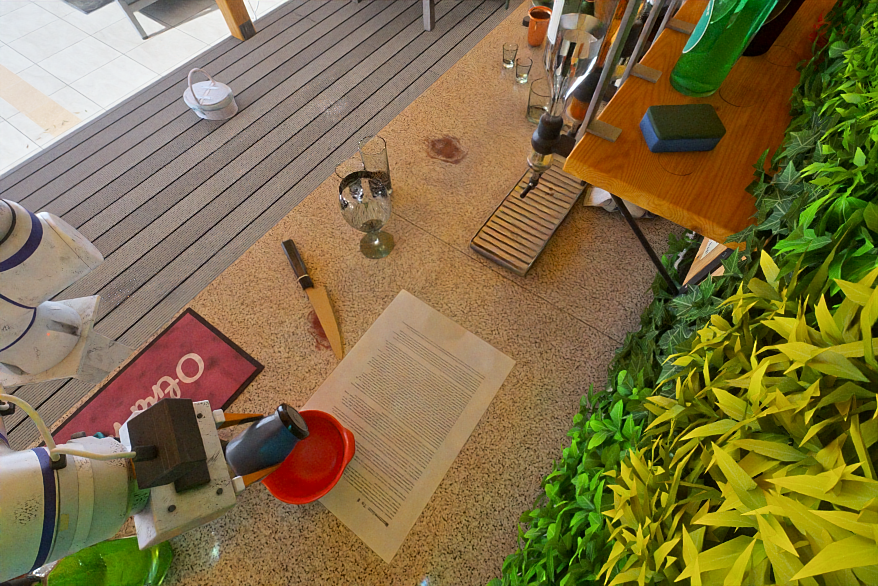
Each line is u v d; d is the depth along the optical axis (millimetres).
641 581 214
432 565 623
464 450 704
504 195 988
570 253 902
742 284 364
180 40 2970
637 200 537
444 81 1211
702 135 529
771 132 572
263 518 658
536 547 479
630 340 686
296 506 666
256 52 2884
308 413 669
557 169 1001
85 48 2938
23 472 310
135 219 2148
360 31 2993
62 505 315
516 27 1347
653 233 925
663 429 330
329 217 963
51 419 1642
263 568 625
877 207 236
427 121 1125
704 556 187
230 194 2226
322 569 623
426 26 2958
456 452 702
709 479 317
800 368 225
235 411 743
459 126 1113
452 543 637
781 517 174
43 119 2557
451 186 1005
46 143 2448
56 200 2222
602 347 793
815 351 190
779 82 627
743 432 224
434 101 1166
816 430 165
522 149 1065
